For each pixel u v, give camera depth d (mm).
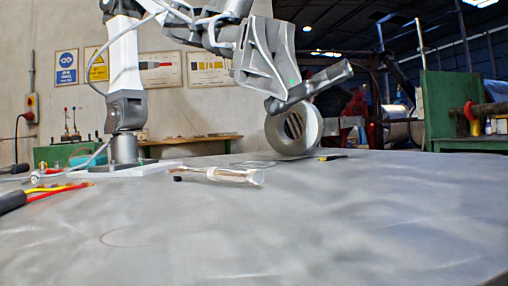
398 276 118
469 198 218
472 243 133
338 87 5885
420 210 211
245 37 456
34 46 2576
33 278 130
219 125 2883
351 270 132
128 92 677
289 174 486
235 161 827
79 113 2667
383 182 341
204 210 281
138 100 714
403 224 186
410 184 310
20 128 2562
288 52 483
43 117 2605
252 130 2934
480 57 15008
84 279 135
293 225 214
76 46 2654
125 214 279
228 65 2887
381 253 146
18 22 2534
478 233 144
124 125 680
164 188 431
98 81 2689
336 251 158
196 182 473
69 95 2649
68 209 307
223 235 204
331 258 149
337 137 6117
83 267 151
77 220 258
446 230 160
